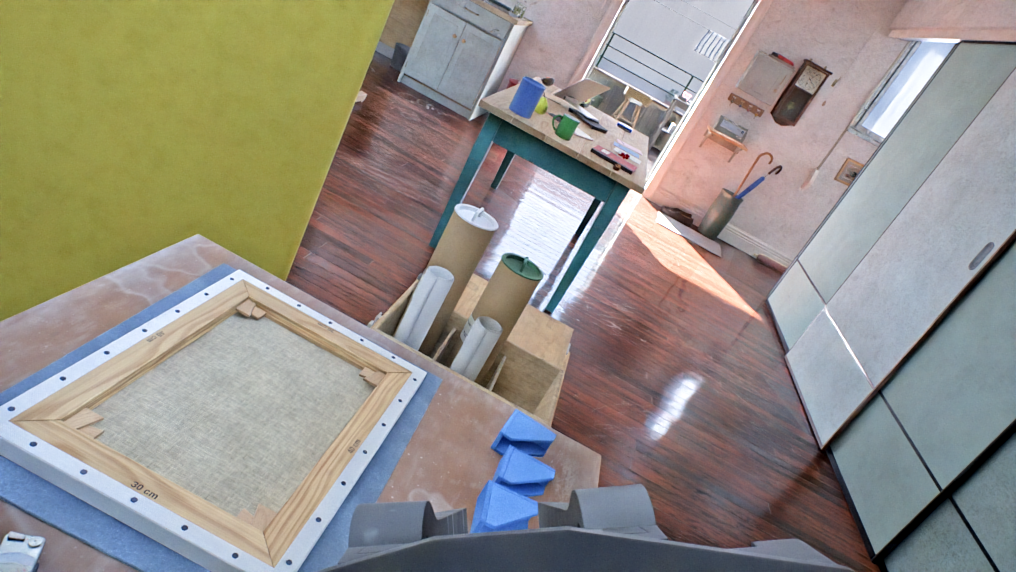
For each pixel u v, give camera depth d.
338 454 0.738
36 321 0.731
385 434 0.799
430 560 0.137
